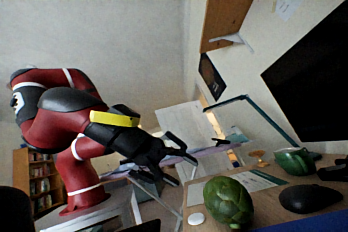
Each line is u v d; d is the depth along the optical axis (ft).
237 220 0.757
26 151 7.778
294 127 1.368
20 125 1.045
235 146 2.418
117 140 0.799
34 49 4.248
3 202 1.097
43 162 8.860
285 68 1.278
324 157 1.626
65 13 3.528
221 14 2.043
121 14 3.900
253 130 3.352
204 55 4.359
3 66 4.543
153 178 0.906
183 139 8.311
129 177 2.867
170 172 16.140
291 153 1.304
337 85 0.948
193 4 3.714
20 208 1.172
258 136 3.245
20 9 3.218
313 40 1.006
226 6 1.937
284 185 1.189
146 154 0.888
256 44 2.213
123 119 0.809
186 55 6.192
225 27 2.308
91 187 2.083
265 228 0.666
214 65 3.975
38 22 3.569
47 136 0.863
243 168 2.072
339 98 0.958
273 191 1.135
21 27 3.581
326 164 1.404
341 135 1.010
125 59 5.651
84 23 3.882
